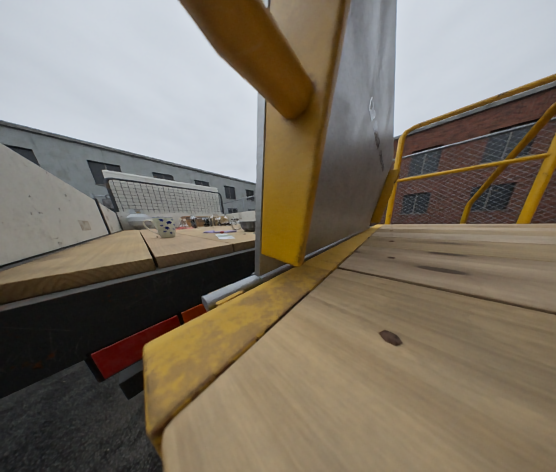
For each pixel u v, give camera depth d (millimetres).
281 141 91
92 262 257
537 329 76
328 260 214
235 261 400
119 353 237
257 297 117
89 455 408
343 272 165
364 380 55
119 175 2218
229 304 109
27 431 461
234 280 407
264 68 54
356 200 384
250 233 758
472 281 132
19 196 332
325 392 52
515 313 88
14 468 391
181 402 50
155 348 72
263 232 127
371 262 198
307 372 58
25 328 171
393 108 385
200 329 84
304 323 86
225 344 73
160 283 271
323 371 59
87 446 425
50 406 524
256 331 81
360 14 138
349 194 313
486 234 424
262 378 57
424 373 57
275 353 67
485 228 591
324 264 196
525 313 88
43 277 191
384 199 777
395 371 58
